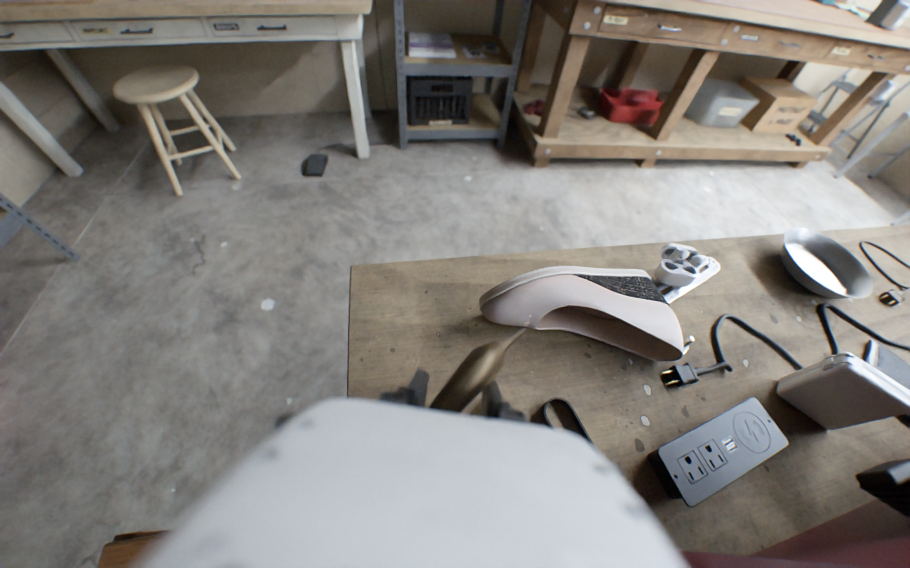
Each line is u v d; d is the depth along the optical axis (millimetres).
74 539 758
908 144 2085
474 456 79
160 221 1423
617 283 396
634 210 1758
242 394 1027
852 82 2456
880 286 526
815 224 1870
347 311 1247
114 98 1751
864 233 616
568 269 384
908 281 542
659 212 1771
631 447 341
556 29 1903
